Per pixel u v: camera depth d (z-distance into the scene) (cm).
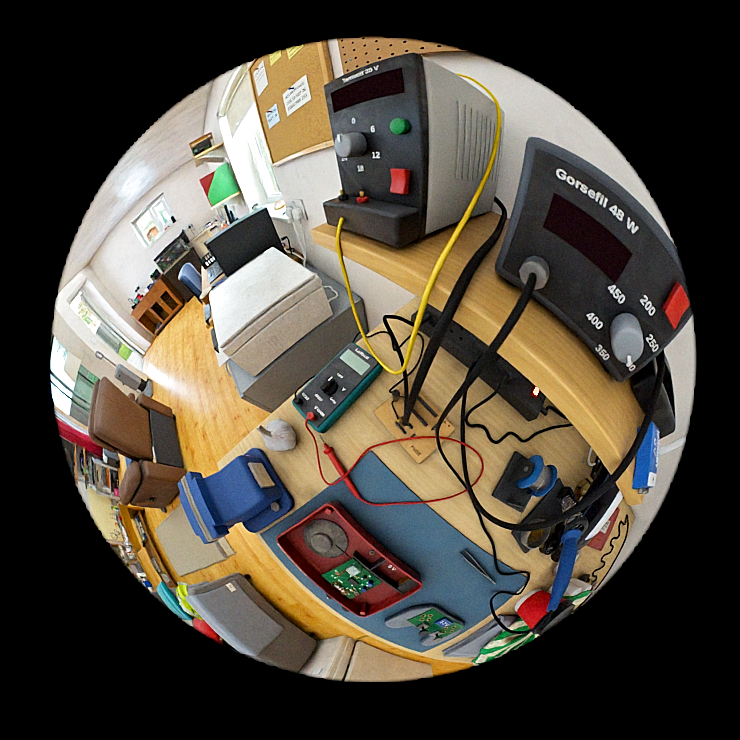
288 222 63.9
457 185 9.9
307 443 28.9
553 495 17.6
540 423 25.7
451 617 8.5
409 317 39.8
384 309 61.9
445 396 30.8
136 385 118.7
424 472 25.2
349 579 15.2
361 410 31.1
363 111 5.1
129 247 85.6
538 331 7.9
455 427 28.1
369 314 73.4
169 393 136.9
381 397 31.9
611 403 5.0
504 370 26.7
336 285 71.9
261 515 21.3
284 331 52.4
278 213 72.2
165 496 65.9
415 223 10.5
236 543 70.0
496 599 9.1
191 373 146.4
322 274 77.1
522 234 6.4
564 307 6.8
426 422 27.0
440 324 9.5
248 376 55.1
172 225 137.1
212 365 147.7
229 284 53.4
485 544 17.3
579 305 5.8
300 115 16.9
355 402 31.8
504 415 27.7
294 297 47.6
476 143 6.9
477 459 25.0
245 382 54.1
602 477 9.5
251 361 49.5
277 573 61.1
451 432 26.7
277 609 39.4
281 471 26.6
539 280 6.6
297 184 43.2
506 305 8.9
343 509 22.2
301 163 33.8
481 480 23.2
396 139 6.3
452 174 8.7
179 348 169.7
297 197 49.2
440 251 11.8
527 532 14.7
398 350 30.3
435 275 9.7
